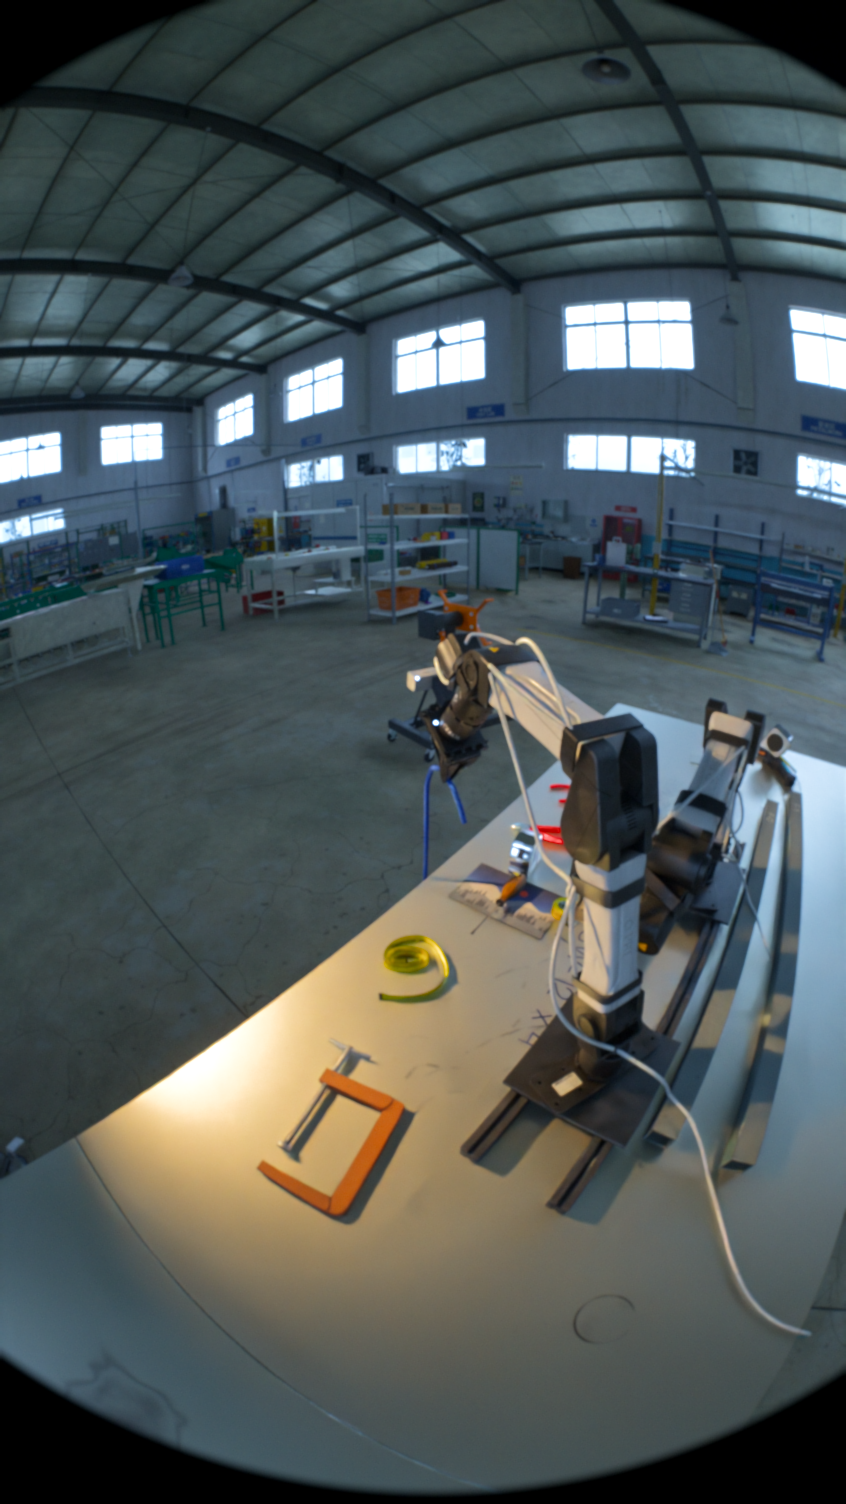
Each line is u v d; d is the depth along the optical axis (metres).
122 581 5.114
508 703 0.586
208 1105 0.522
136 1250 0.284
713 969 0.736
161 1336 0.175
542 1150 0.485
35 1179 0.317
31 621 4.499
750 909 0.807
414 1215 0.405
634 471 10.644
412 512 6.375
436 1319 0.268
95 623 5.225
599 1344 0.209
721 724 0.615
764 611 7.934
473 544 9.067
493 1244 0.364
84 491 17.944
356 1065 0.616
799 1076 0.497
